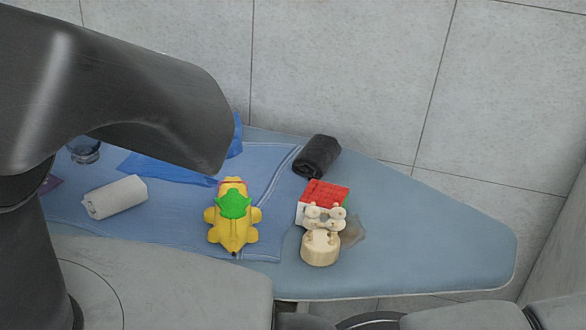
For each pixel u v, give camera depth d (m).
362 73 1.327
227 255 1.200
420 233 1.263
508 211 1.466
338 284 1.172
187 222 1.251
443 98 1.320
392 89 1.334
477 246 1.247
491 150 1.373
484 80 1.273
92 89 0.295
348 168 1.376
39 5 1.407
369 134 1.420
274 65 1.364
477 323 0.512
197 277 0.504
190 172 1.308
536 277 1.464
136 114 0.313
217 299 0.491
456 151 1.395
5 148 0.288
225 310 0.485
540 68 1.230
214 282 0.501
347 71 1.332
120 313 0.479
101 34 0.309
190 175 1.306
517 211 1.460
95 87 0.296
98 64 0.294
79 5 1.383
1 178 0.330
